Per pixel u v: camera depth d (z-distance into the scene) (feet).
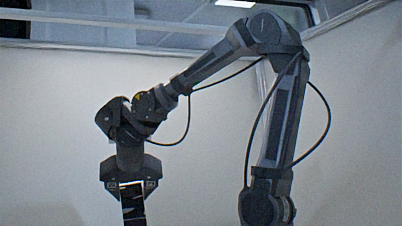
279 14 9.267
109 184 3.235
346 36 3.940
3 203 3.839
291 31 2.590
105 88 4.466
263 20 2.605
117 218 4.074
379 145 3.517
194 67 2.838
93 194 4.084
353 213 3.692
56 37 5.633
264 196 2.326
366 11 3.759
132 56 4.674
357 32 3.829
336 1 7.891
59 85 4.339
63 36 5.667
